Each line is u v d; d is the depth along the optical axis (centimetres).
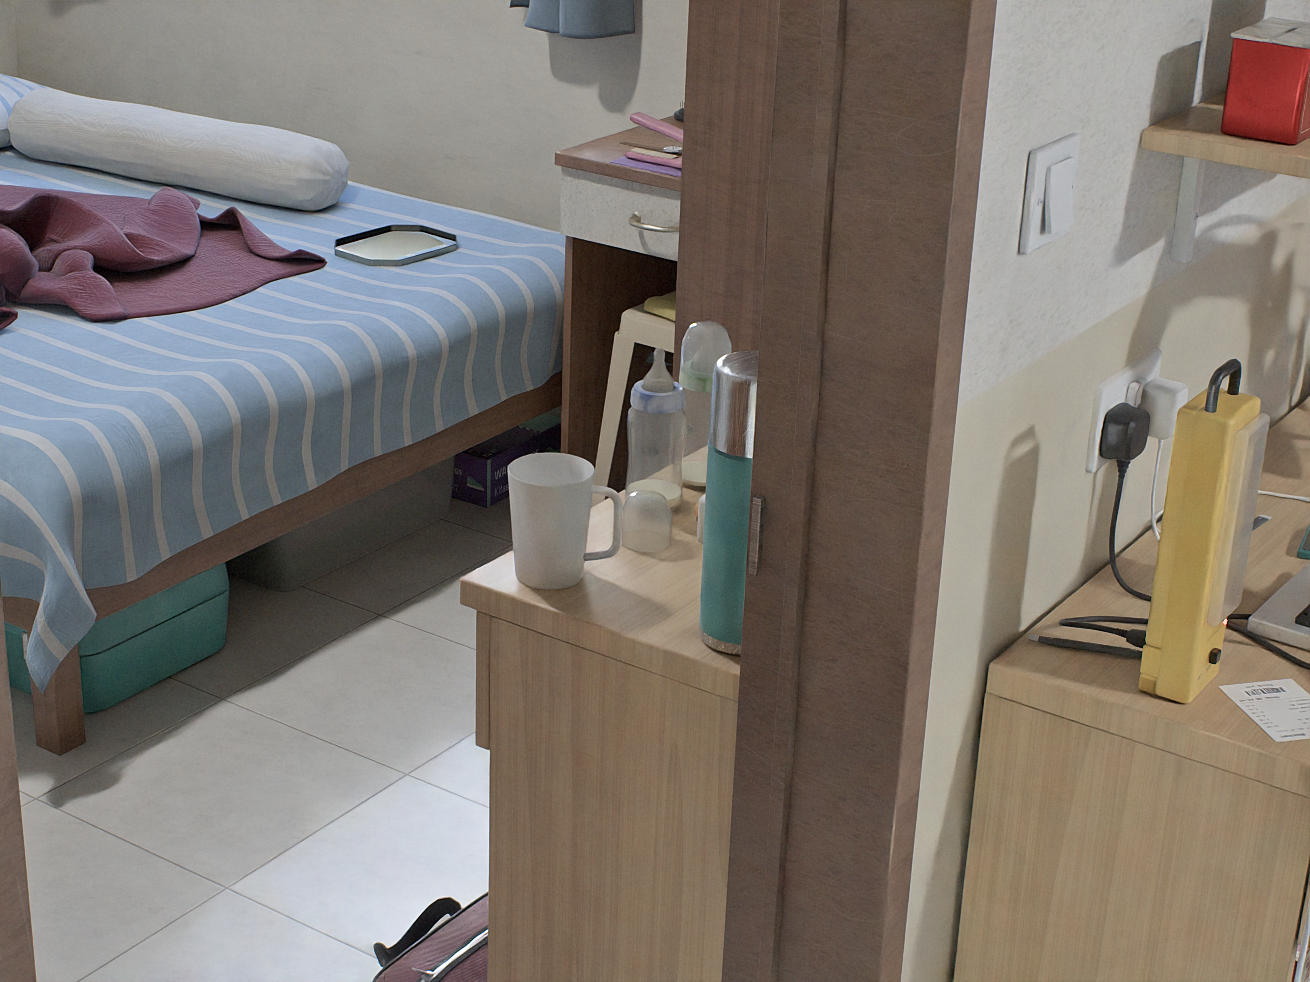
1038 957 199.8
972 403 177.5
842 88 165.1
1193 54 200.2
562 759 214.0
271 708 359.6
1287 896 183.1
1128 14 184.5
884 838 185.2
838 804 186.9
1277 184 231.4
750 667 187.7
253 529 364.6
